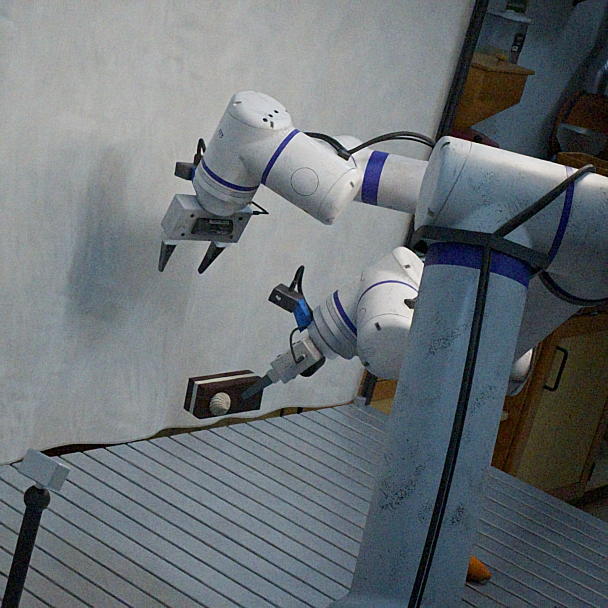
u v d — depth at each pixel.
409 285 2.526
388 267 2.559
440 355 1.862
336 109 3.306
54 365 2.963
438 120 3.582
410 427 1.856
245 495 3.065
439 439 1.838
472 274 1.874
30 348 2.880
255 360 3.419
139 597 2.568
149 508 2.902
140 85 2.873
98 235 2.932
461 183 1.890
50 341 2.919
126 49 2.805
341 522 3.042
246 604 2.632
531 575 3.011
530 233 1.894
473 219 1.890
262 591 2.690
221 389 2.651
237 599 2.641
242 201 2.718
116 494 2.924
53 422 3.030
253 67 3.064
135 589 2.591
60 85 2.736
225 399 2.638
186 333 3.214
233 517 2.949
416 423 1.853
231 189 2.696
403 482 1.840
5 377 2.870
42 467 1.776
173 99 2.960
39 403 2.963
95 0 2.720
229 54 3.004
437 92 3.536
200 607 2.584
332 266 3.514
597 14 5.862
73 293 2.931
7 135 2.685
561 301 2.037
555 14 5.642
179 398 3.285
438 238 1.895
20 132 2.710
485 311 1.865
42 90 2.713
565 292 2.009
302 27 3.138
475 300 1.867
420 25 3.424
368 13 3.270
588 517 3.367
